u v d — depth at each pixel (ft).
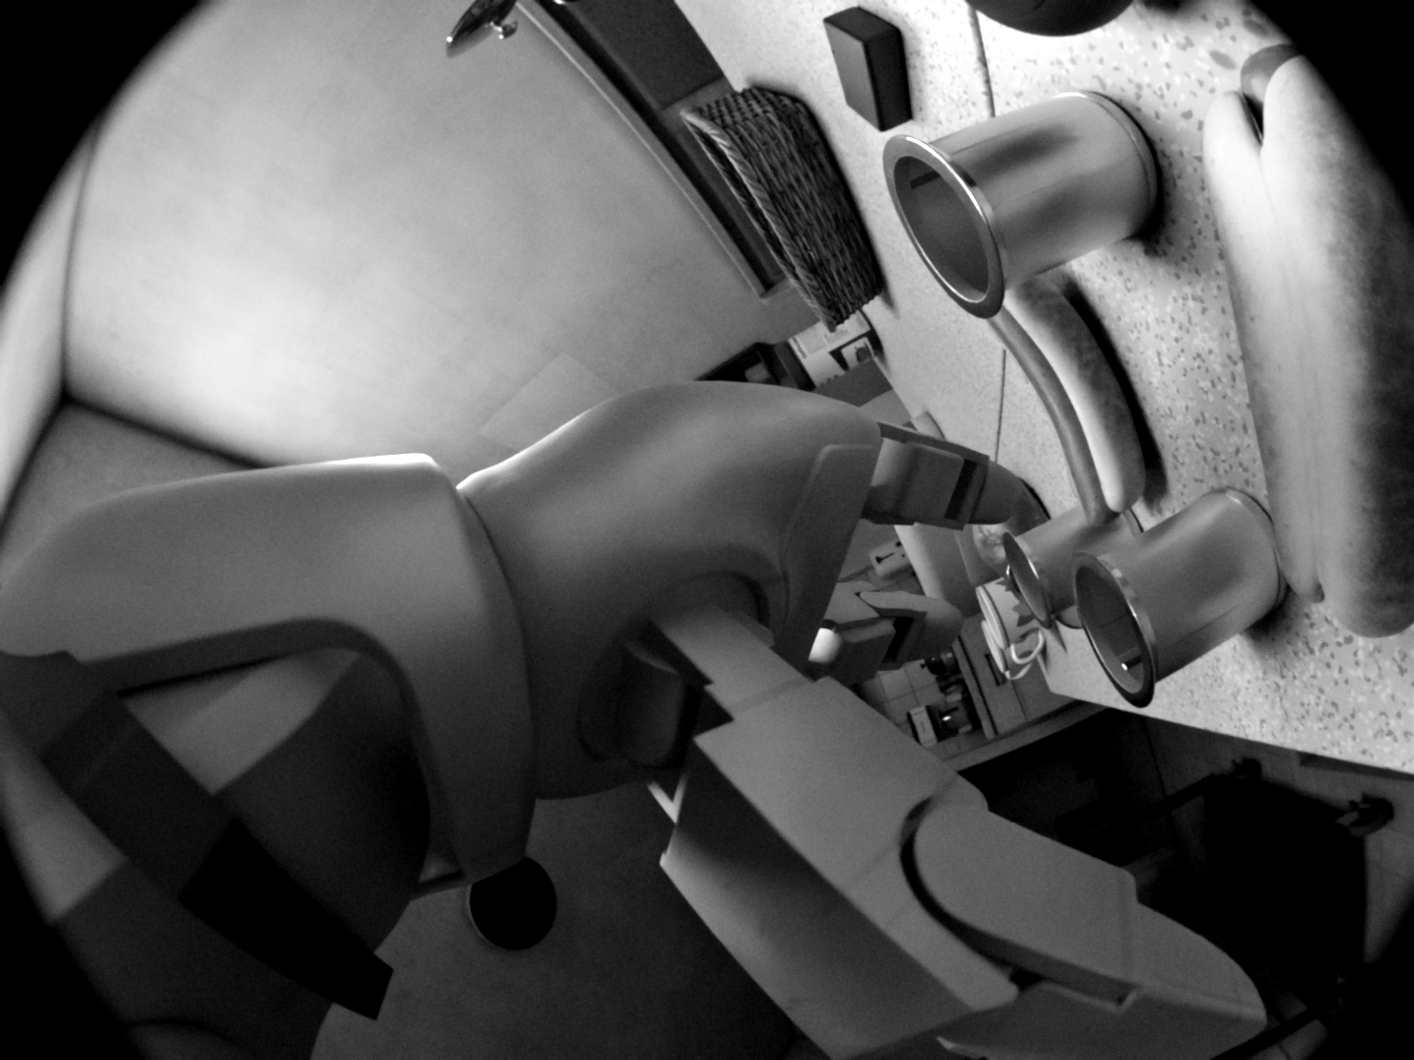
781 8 0.497
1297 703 0.259
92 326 1.174
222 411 2.796
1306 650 0.240
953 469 0.367
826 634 0.434
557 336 3.959
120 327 1.417
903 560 6.659
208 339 2.154
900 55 0.382
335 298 2.615
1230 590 0.287
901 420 3.408
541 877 4.569
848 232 1.206
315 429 3.637
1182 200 0.196
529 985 3.722
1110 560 0.389
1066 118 0.207
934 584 3.062
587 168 2.568
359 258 2.438
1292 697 0.269
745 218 3.081
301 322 2.612
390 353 3.352
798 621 0.298
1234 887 1.352
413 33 1.177
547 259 3.187
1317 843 1.015
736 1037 5.498
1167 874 4.365
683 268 3.685
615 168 2.635
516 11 1.318
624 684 0.191
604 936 5.001
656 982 5.141
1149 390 0.412
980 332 0.886
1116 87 0.167
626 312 3.965
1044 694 4.987
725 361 4.942
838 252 1.251
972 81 0.324
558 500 0.166
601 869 5.660
